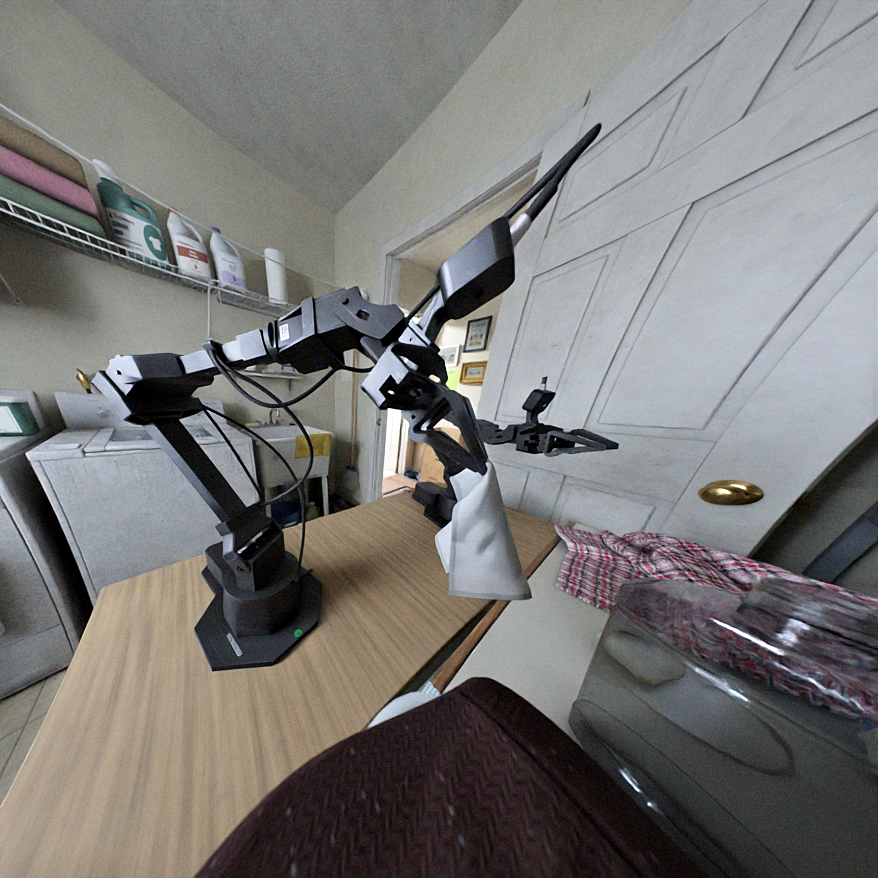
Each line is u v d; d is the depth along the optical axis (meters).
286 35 1.176
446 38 1.166
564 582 0.389
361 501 2.421
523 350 1.109
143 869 0.246
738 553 0.729
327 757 0.119
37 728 0.972
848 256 0.633
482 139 1.217
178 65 1.313
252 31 1.180
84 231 1.153
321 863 0.097
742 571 0.389
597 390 0.905
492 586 0.201
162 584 0.510
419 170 1.446
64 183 1.119
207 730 0.310
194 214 1.538
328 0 1.096
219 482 0.407
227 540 0.381
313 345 0.272
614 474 0.887
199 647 0.394
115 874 0.246
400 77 1.258
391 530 0.720
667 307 0.784
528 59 1.099
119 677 0.364
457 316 0.224
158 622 0.434
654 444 0.810
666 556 0.389
